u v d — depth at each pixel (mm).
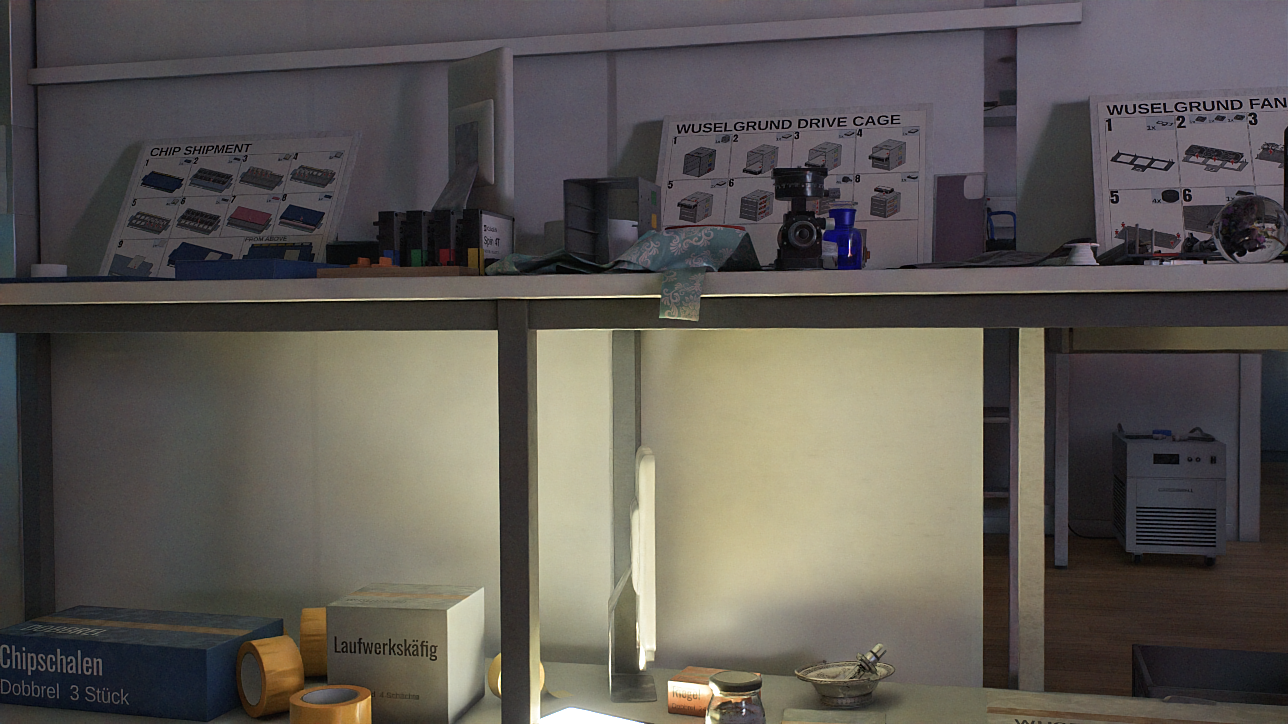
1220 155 1897
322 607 2169
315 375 2391
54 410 2529
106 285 1711
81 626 2055
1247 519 4594
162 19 2446
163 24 2446
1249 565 4145
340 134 2295
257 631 2033
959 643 2122
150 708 1934
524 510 1621
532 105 2273
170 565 2476
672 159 2110
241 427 2431
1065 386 4076
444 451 2333
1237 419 4604
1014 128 4759
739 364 2198
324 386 2387
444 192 2126
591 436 2265
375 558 2372
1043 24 2048
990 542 4611
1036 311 1473
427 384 2337
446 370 2327
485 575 2321
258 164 2304
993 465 4423
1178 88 2017
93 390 2506
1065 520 4088
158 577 2484
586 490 2270
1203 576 3970
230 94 2416
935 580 2129
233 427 2435
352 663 1896
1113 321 1453
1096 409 4718
